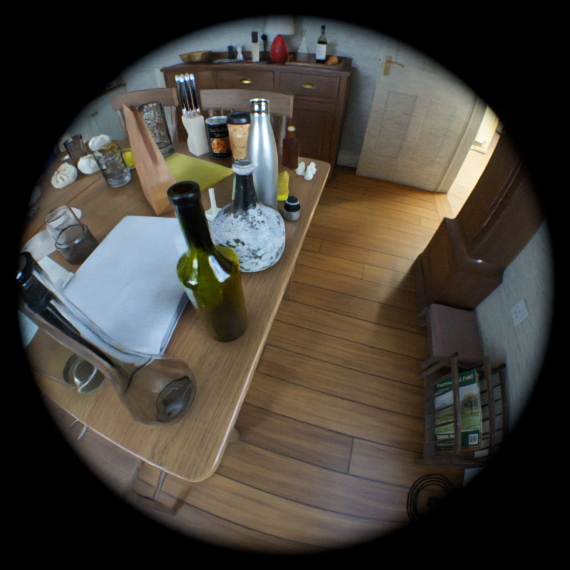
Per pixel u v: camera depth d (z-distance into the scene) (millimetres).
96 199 645
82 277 437
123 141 934
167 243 505
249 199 399
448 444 783
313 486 823
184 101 679
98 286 428
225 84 1732
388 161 2087
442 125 1726
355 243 1670
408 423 967
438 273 1208
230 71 1644
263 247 425
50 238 531
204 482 816
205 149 817
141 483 787
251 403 1011
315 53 1732
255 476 840
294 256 514
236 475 839
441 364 921
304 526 734
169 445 290
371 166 2167
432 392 971
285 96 881
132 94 1059
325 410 1002
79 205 627
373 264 1548
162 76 2024
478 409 741
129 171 749
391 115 1794
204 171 734
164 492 778
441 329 1034
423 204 2035
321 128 1824
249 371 359
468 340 1000
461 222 1118
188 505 759
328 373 1103
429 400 951
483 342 1036
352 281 1453
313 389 1057
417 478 829
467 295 1099
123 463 493
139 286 435
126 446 284
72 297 405
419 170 2063
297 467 864
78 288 420
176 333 393
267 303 436
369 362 1140
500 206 812
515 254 897
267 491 809
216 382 347
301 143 1962
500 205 813
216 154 786
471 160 2839
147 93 1052
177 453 285
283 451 899
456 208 2034
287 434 939
